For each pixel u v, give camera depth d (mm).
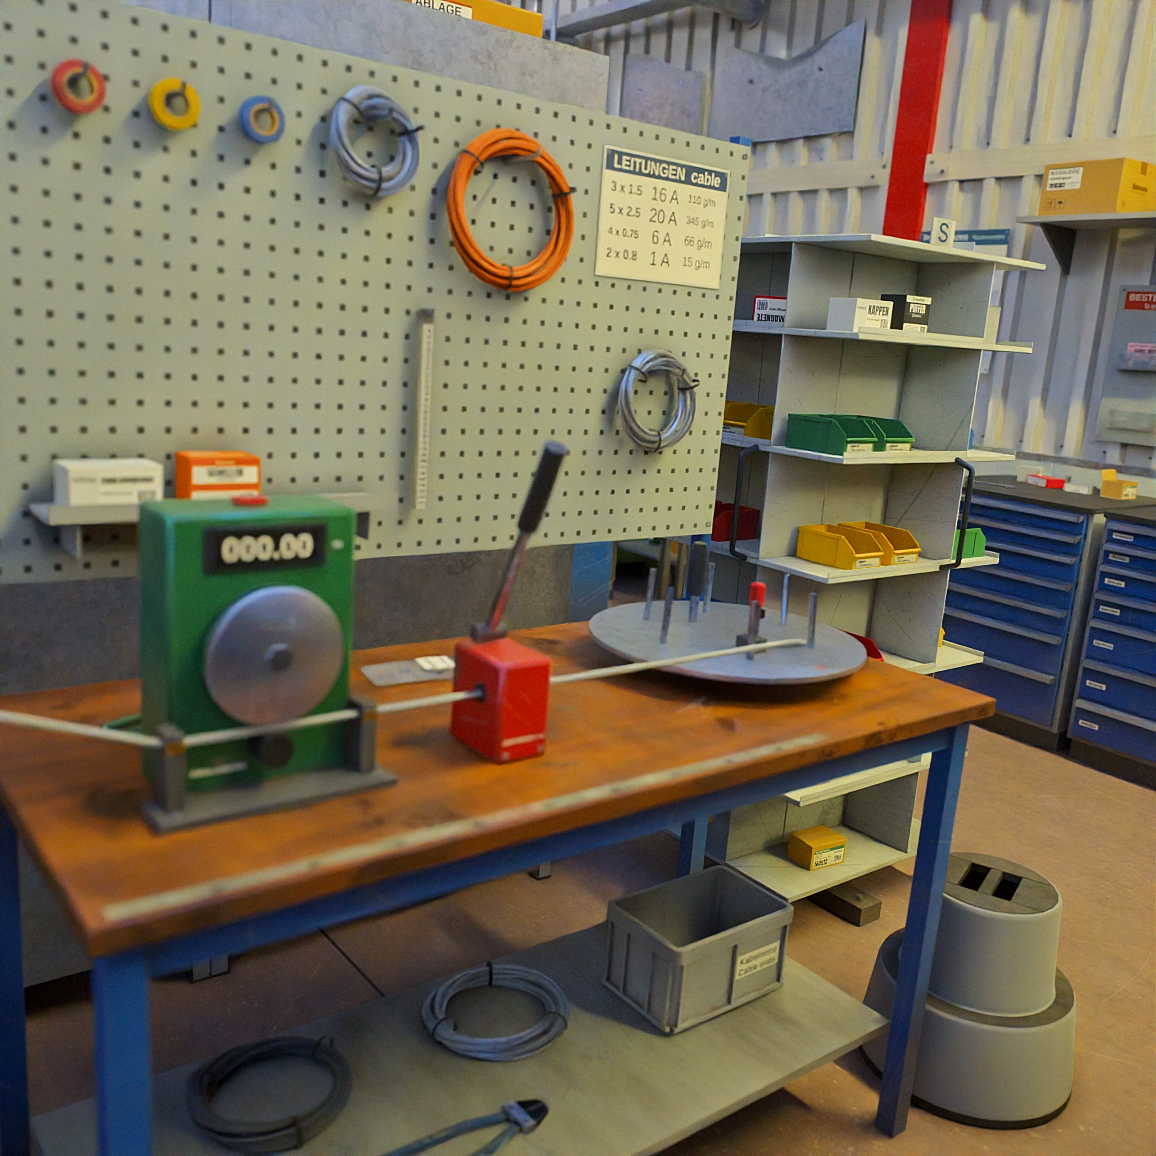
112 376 1525
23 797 1233
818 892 2870
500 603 1446
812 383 2532
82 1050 2108
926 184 5154
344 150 1611
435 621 2514
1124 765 3937
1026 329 4836
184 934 1085
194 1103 1622
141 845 1145
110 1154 1077
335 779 1313
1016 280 4821
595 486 2092
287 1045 1779
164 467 1595
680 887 2127
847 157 5509
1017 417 4902
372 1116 1678
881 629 2841
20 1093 1607
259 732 1249
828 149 5557
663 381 2138
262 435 1673
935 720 1758
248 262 1604
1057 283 4677
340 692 1334
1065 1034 2107
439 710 1607
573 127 1890
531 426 1972
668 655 1774
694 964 1917
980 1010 2099
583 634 2067
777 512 2555
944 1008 2102
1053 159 4643
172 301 1551
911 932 1964
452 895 2779
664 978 1917
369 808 1270
